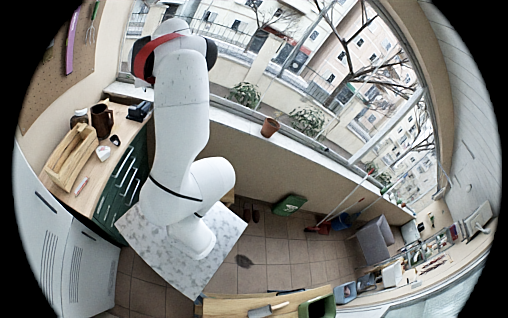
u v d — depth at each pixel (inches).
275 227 73.08
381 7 11.55
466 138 20.21
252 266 55.82
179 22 8.14
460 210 52.31
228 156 51.77
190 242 18.86
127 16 12.94
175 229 17.42
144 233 18.43
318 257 73.15
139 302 26.77
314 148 55.11
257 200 74.63
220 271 49.02
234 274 50.60
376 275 79.45
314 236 81.14
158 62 7.38
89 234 16.02
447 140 37.92
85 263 12.44
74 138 14.20
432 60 14.28
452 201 77.00
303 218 85.56
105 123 18.86
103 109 18.38
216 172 13.54
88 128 15.39
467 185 28.53
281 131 48.40
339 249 84.07
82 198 13.35
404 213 127.21
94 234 18.04
